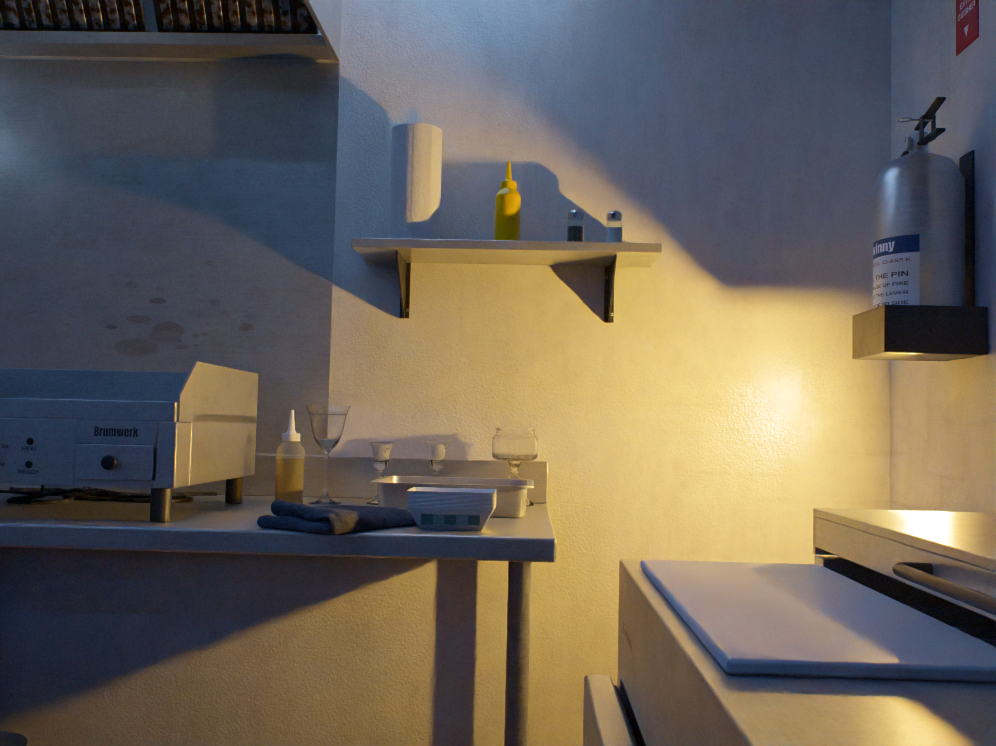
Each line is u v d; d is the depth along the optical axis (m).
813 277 2.396
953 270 1.893
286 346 2.423
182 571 2.402
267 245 2.439
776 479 2.371
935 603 1.421
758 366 2.388
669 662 0.953
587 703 1.375
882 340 1.883
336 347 2.421
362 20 2.465
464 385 2.406
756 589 1.137
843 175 2.407
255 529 1.632
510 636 1.654
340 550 1.616
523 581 1.655
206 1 2.363
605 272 2.408
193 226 2.447
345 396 2.414
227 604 2.394
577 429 2.392
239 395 2.059
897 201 1.923
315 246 2.435
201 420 1.823
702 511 2.372
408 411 2.407
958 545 1.001
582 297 2.410
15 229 2.460
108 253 2.450
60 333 2.442
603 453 2.387
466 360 2.410
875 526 1.204
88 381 2.208
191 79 2.468
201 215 2.448
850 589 1.153
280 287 2.432
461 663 2.370
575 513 2.381
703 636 0.887
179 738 2.380
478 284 2.419
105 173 2.461
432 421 2.404
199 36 2.372
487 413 2.401
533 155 2.433
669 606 1.086
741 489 2.373
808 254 2.399
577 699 2.357
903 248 1.909
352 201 2.440
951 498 2.021
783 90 2.423
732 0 2.440
